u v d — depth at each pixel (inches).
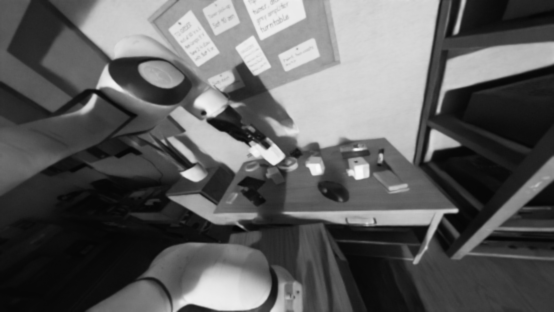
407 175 21.91
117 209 57.56
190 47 25.10
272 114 32.51
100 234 90.87
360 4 18.94
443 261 32.80
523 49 19.49
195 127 39.00
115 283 58.57
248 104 31.69
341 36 21.44
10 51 29.89
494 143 17.94
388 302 30.66
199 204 42.32
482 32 15.14
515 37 12.46
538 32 11.19
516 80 21.85
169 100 8.91
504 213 18.64
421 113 27.35
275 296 14.86
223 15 21.43
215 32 23.04
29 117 44.80
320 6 19.34
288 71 25.47
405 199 19.12
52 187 80.93
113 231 80.05
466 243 26.19
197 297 9.36
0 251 59.22
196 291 9.41
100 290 58.27
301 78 25.79
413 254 31.85
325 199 23.41
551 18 11.51
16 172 4.94
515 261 29.40
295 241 22.78
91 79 31.60
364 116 29.50
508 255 27.14
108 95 8.14
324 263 19.12
